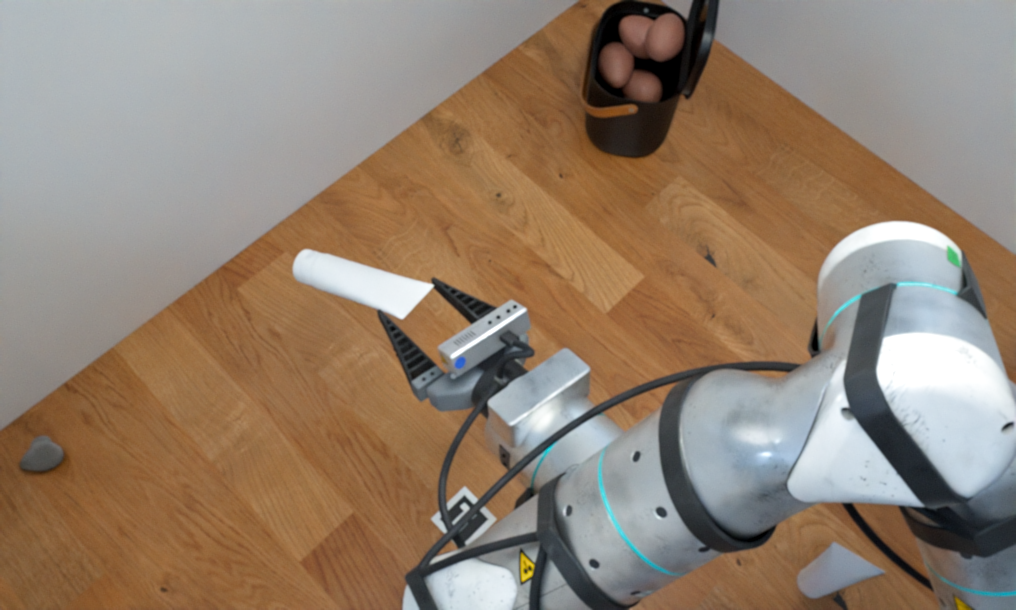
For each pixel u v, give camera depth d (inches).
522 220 53.32
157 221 44.42
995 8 44.80
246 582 43.11
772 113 57.94
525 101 57.50
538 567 24.24
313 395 47.65
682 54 52.57
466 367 31.81
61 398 46.96
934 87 50.38
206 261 49.65
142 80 37.82
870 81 53.39
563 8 60.94
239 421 46.81
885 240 22.32
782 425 20.27
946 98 50.26
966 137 50.94
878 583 44.41
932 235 22.53
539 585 24.46
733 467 20.81
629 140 53.82
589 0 61.85
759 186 55.23
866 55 52.40
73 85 35.40
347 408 47.40
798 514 45.84
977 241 54.06
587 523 23.56
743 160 56.09
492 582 25.59
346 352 48.88
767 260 52.78
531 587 24.47
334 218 52.80
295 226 52.43
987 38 46.14
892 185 55.71
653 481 22.18
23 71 33.33
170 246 46.46
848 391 18.54
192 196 45.15
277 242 51.88
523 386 30.65
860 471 19.21
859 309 20.29
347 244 52.02
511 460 31.16
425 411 47.51
